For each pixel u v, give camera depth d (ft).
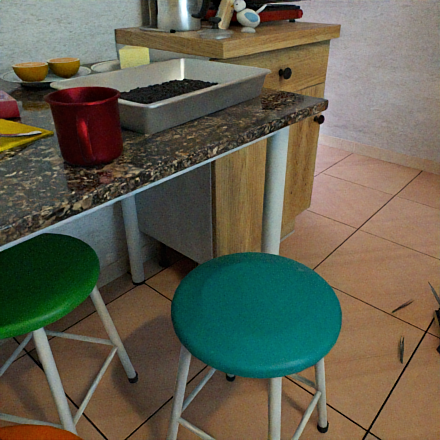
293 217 5.202
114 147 1.679
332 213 6.327
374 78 7.728
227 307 2.307
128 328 4.227
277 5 4.263
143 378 3.698
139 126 1.981
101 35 3.778
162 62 2.847
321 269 5.100
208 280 2.518
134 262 4.652
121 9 3.844
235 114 2.306
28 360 3.868
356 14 7.503
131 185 1.592
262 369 2.002
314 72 4.404
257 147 4.051
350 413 3.403
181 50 3.375
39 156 1.749
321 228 5.942
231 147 1.997
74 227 4.259
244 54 3.289
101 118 1.584
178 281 4.890
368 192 6.957
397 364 3.838
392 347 4.015
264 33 3.535
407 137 7.739
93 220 4.415
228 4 3.612
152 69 2.786
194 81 2.864
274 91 2.789
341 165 7.974
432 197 6.809
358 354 3.939
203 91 2.112
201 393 3.563
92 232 4.459
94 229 4.466
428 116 7.353
